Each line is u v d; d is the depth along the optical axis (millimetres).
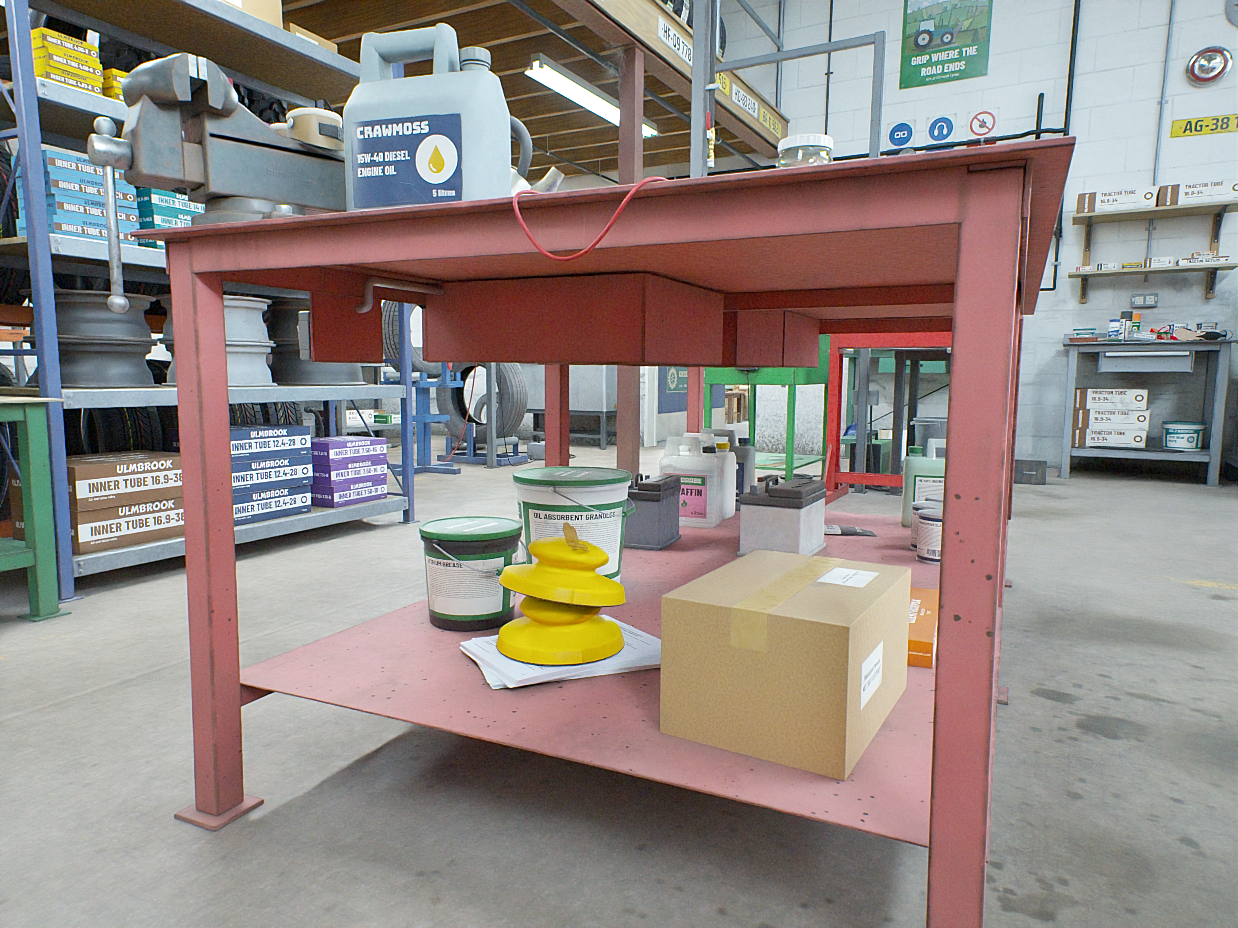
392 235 1033
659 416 8222
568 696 1253
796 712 1026
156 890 1121
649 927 1043
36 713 1689
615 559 1837
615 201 898
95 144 1057
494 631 1561
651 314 1546
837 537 2471
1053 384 6006
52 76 2421
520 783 1396
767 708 1045
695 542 2383
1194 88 5489
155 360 3576
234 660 1290
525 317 1630
